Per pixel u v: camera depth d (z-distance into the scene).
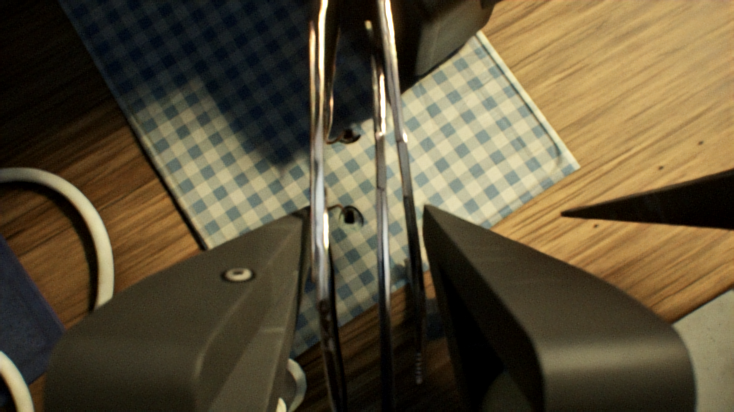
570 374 0.070
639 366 0.071
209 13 0.290
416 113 0.280
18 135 0.286
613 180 0.274
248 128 0.282
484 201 0.273
